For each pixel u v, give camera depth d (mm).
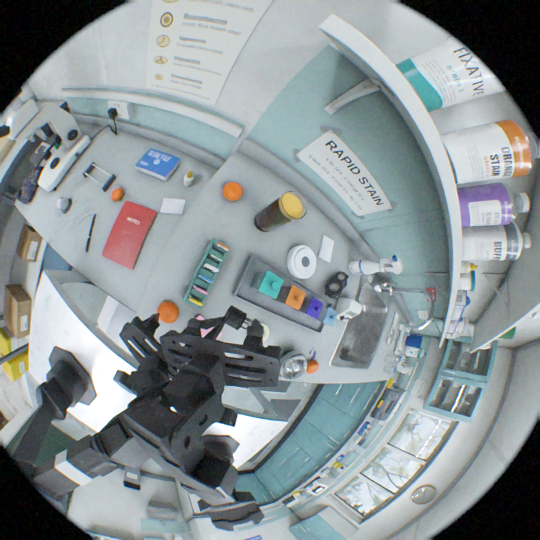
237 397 1377
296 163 418
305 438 1366
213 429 376
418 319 1007
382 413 951
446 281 428
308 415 1596
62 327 179
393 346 1001
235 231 431
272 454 1526
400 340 999
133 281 441
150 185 441
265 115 274
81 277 359
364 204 436
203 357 158
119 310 760
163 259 354
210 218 401
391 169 259
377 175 307
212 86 186
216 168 542
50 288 159
